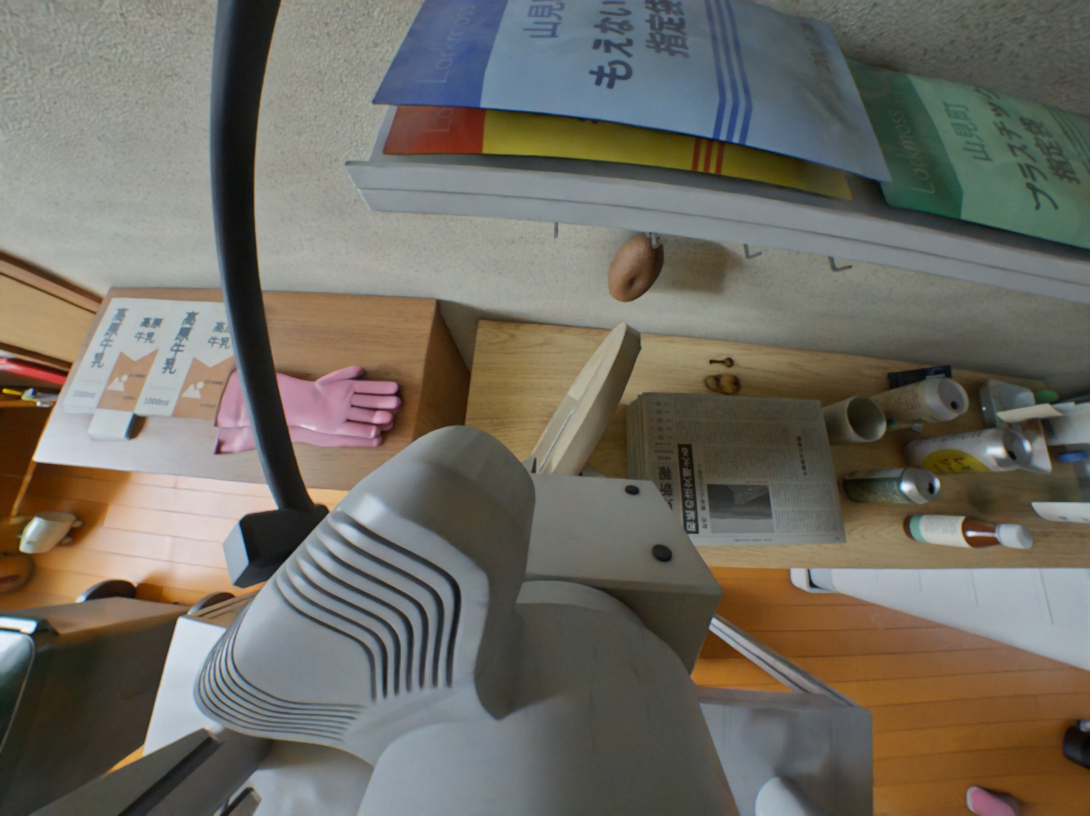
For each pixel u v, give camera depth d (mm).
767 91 105
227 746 340
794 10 144
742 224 125
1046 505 359
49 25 155
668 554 84
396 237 331
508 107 104
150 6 149
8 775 518
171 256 364
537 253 345
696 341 496
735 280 362
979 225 134
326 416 375
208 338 402
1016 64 149
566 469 174
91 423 367
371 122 217
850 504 440
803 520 349
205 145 230
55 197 271
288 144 232
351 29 164
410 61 110
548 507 109
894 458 461
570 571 79
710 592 74
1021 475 464
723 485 356
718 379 474
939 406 358
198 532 1111
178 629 423
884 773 994
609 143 117
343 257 365
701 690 469
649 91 102
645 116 104
